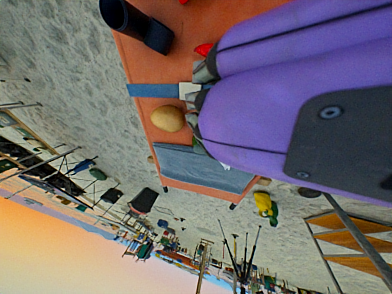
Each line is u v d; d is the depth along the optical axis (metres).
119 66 0.853
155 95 0.407
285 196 1.341
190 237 5.132
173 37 0.269
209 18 0.252
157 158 0.661
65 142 2.014
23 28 0.860
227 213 2.152
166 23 0.276
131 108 1.090
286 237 2.146
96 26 0.723
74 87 1.110
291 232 1.944
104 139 1.594
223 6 0.236
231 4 0.231
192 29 0.271
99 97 1.108
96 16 0.689
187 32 0.277
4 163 1.373
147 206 2.160
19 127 1.445
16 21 0.839
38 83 1.210
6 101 1.633
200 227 3.425
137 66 0.357
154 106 0.442
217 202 1.952
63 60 0.947
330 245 1.869
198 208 2.397
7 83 1.353
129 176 2.258
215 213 2.321
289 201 1.384
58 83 1.132
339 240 1.228
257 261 4.573
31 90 1.318
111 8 0.232
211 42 0.277
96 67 0.908
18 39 0.932
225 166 0.368
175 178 0.715
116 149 1.688
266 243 2.717
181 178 0.704
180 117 0.374
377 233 1.333
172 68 0.338
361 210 1.158
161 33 0.251
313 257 2.473
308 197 1.147
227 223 2.527
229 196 0.749
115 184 2.871
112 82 0.959
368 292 3.140
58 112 1.463
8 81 1.323
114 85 0.973
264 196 1.309
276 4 0.216
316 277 3.636
